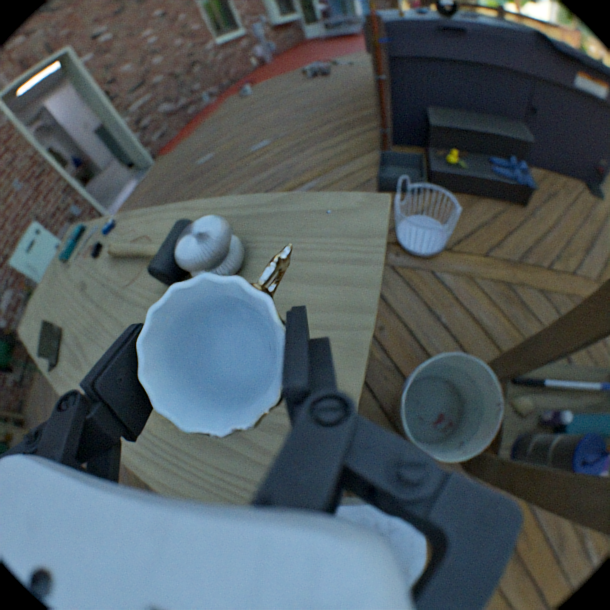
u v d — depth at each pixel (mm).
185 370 114
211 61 3057
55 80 2176
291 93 2724
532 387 615
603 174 856
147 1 1440
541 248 992
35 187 1450
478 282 1029
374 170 1538
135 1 1303
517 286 960
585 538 322
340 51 3826
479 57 768
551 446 384
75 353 384
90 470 54
